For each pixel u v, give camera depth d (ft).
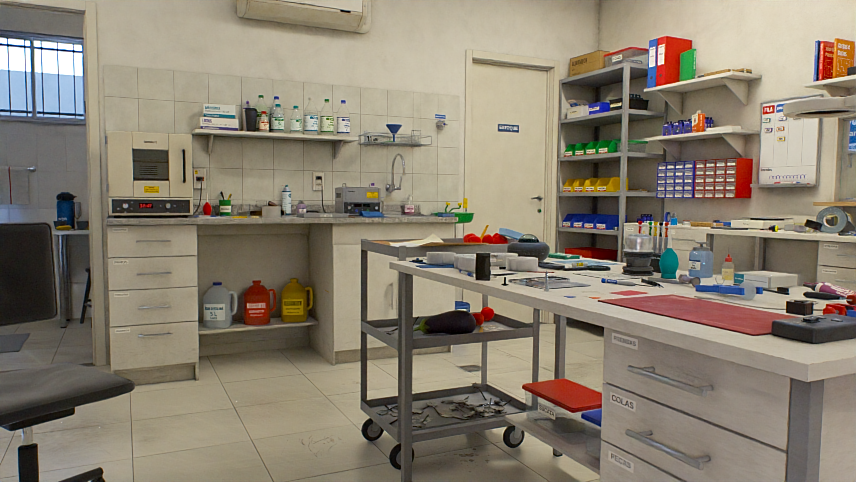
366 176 14.613
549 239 17.017
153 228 11.021
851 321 3.376
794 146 12.258
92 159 12.178
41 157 16.734
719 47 13.784
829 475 3.220
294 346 14.182
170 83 12.684
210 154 13.105
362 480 7.541
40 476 7.570
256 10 12.895
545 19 16.479
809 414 2.950
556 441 7.037
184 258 11.275
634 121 16.115
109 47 12.204
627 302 4.398
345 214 12.492
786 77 12.416
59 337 14.986
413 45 14.929
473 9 15.550
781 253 12.596
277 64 13.600
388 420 8.370
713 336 3.371
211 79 13.013
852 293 4.822
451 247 7.789
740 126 13.027
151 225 11.004
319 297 13.429
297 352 13.748
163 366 11.302
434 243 7.496
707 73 13.143
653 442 3.651
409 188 15.102
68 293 16.987
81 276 17.329
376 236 12.893
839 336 3.274
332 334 12.646
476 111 16.024
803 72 12.105
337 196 13.426
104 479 7.178
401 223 13.113
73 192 17.109
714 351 3.259
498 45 15.925
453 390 9.442
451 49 15.366
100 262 12.360
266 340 13.901
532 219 16.990
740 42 13.316
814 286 4.969
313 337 13.933
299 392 10.927
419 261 7.061
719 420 3.401
